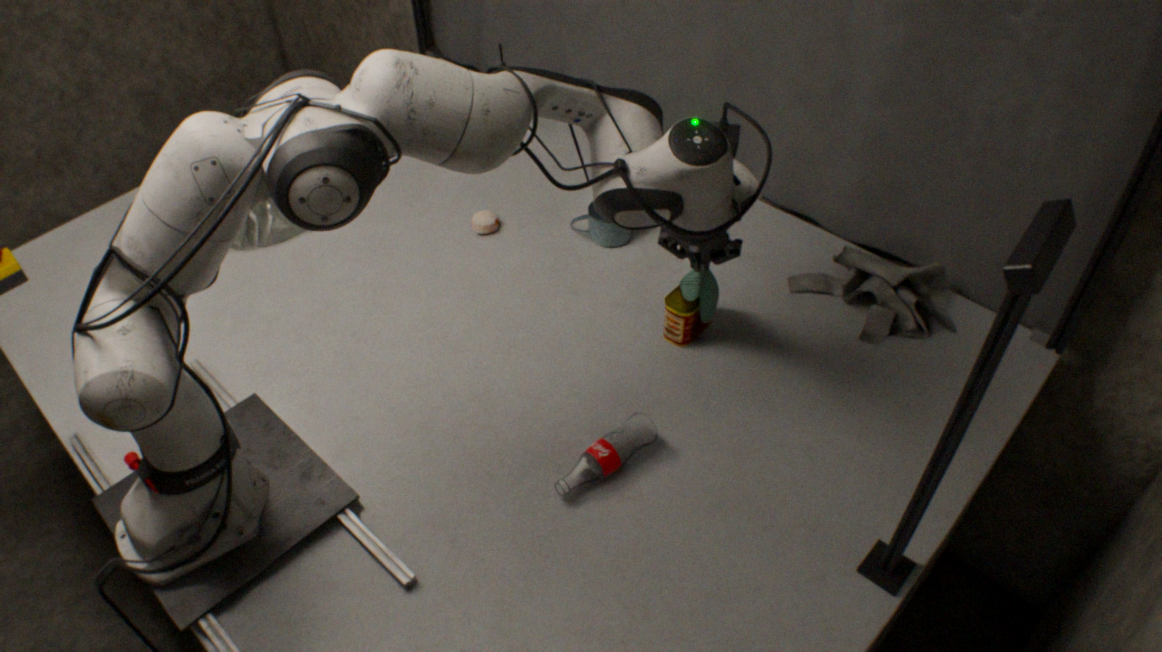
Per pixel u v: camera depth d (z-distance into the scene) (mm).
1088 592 1381
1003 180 1287
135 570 1035
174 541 1044
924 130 1348
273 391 1331
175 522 1031
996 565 1826
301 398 1318
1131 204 1114
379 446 1241
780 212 1644
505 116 859
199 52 2793
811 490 1157
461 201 1706
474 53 2132
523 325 1426
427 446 1239
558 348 1383
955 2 1190
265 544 1089
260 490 1132
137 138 2773
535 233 1617
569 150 1838
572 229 1571
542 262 1551
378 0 2392
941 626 1790
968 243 1396
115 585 1929
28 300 1524
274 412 1262
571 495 1166
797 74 1461
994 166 1288
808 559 1076
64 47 2444
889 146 1404
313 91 823
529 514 1145
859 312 1423
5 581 1935
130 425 843
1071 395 1458
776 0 1419
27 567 1965
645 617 1026
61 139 2574
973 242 1387
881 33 1298
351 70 2736
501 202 1698
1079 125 1145
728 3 1479
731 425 1249
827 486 1160
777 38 1461
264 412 1263
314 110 794
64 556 1989
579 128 1908
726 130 1145
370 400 1310
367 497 1174
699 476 1182
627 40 1704
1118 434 1424
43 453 2237
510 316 1444
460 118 828
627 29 1687
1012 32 1157
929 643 1762
